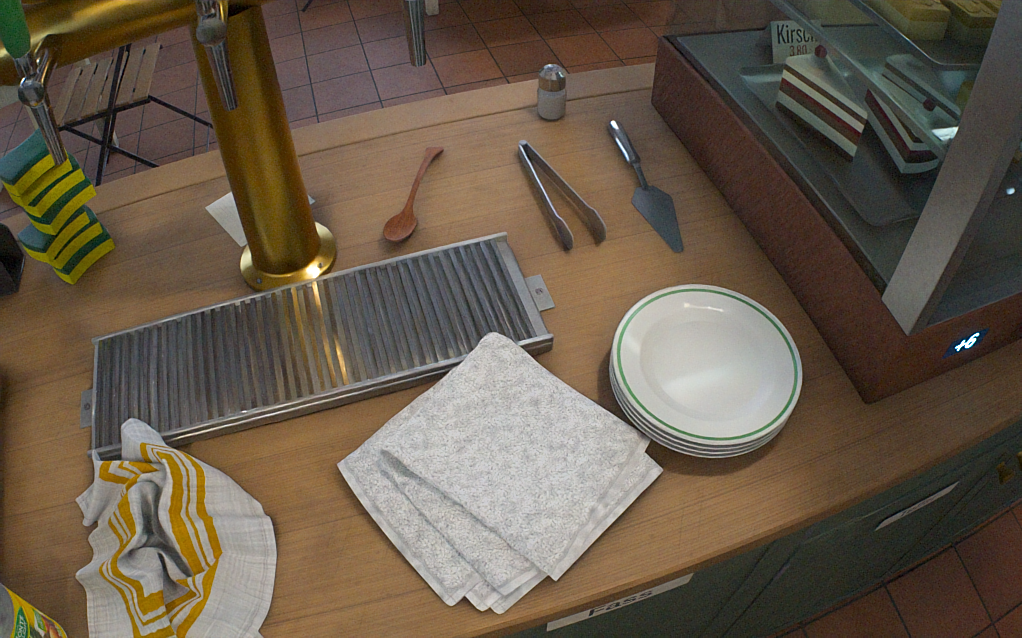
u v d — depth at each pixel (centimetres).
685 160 97.5
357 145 100.0
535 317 78.5
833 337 75.9
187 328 77.7
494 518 62.5
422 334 76.2
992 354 76.7
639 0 319.1
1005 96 43.5
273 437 71.3
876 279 67.9
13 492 65.9
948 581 148.6
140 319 81.0
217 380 72.6
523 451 67.0
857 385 73.2
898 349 65.2
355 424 72.3
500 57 283.9
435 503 64.6
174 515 60.9
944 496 99.7
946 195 53.5
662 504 66.7
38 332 79.9
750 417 68.0
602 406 73.5
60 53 52.2
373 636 59.0
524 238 88.1
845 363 74.7
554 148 98.9
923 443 69.6
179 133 259.0
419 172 92.8
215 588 58.0
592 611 72.1
